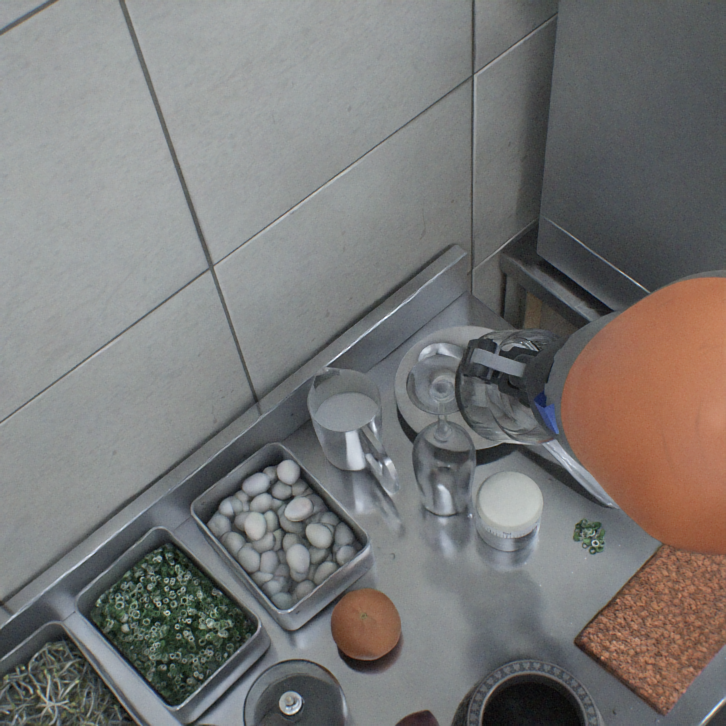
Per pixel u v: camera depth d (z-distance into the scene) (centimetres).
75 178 74.0
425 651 101.6
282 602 101.3
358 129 93.1
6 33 63.2
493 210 120.4
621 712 97.6
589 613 102.4
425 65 94.0
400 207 106.1
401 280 115.7
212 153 82.0
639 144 98.5
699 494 46.6
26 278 76.7
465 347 117.0
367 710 99.2
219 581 100.9
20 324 79.2
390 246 109.5
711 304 49.3
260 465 109.3
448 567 105.7
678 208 100.2
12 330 79.0
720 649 99.3
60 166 72.3
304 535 106.1
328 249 101.8
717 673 98.7
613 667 98.4
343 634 98.5
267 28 77.7
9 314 77.8
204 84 76.9
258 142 85.0
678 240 103.2
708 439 45.9
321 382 108.0
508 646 101.3
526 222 128.3
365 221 103.3
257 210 90.4
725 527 47.0
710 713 97.0
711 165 93.0
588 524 106.1
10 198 71.1
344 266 105.7
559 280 124.6
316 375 106.9
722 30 82.4
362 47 86.5
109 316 85.7
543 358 69.3
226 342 99.7
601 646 99.5
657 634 100.0
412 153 101.5
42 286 78.3
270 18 77.3
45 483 93.8
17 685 100.8
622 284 115.6
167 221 83.4
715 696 97.7
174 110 76.4
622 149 100.9
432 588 104.7
